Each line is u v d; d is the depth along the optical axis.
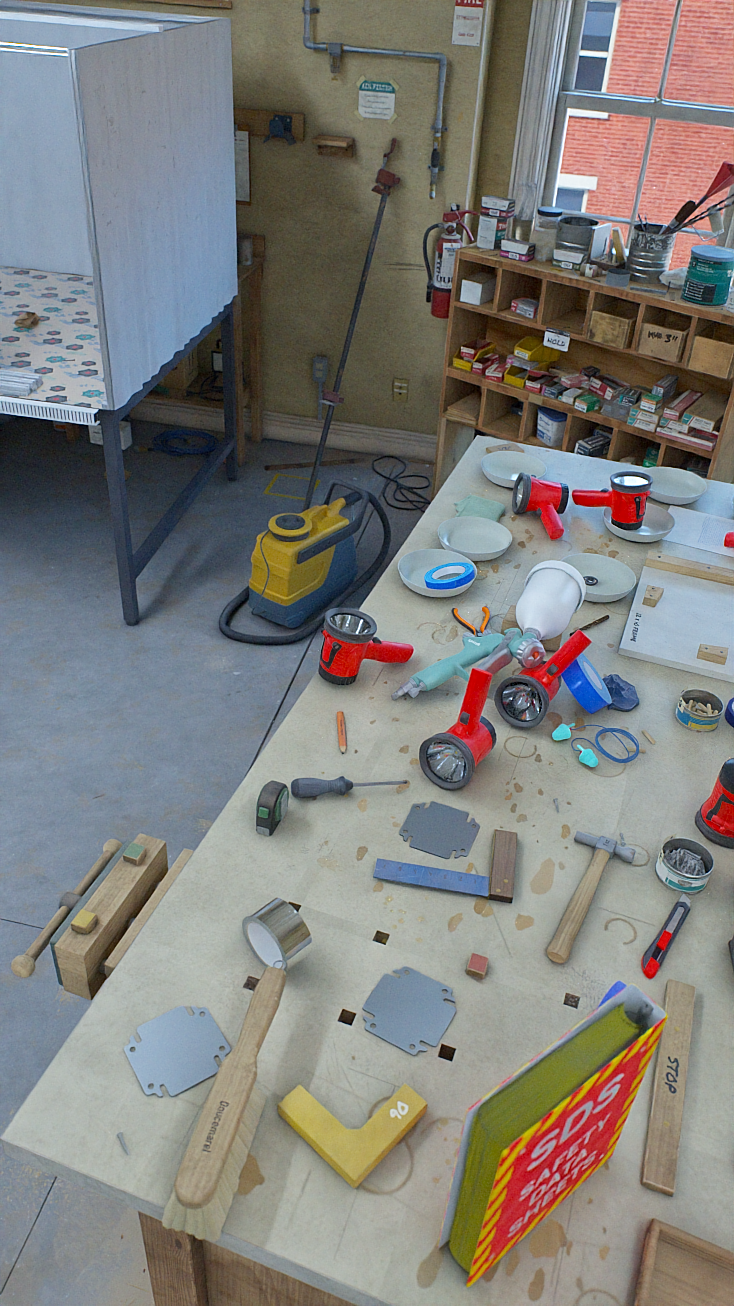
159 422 5.110
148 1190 1.214
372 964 1.493
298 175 4.288
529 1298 1.140
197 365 4.906
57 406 3.133
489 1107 1.004
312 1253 1.166
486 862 1.669
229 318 4.168
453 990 1.464
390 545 4.221
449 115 4.027
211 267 3.793
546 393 3.961
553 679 1.931
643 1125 1.313
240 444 4.680
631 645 2.176
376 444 4.911
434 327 4.536
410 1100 1.299
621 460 3.914
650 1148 1.274
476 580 2.395
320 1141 1.249
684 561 2.438
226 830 1.696
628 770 1.873
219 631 3.646
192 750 3.119
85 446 4.839
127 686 3.359
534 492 2.618
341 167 4.231
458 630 2.219
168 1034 1.379
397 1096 1.302
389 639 2.177
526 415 4.050
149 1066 1.340
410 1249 1.175
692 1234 1.206
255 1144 1.265
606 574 2.440
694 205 3.457
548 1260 1.174
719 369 3.447
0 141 3.997
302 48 4.006
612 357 4.021
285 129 4.172
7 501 4.353
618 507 2.588
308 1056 1.367
